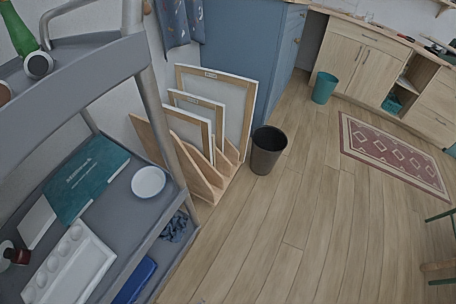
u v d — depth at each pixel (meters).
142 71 0.164
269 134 0.926
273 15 0.577
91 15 0.337
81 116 0.459
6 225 0.272
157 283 0.503
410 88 1.064
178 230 0.600
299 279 0.626
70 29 0.308
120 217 0.351
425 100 1.010
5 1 0.122
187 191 0.403
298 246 0.724
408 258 0.601
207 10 0.679
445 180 0.917
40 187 0.364
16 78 0.164
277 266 0.671
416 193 0.863
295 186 0.936
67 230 0.297
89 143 0.456
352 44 1.143
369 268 0.613
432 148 1.181
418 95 1.044
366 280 0.578
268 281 0.630
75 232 0.306
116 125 0.611
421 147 1.181
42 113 0.087
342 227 0.769
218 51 0.827
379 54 1.056
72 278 0.243
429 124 1.097
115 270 0.276
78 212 0.327
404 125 1.329
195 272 0.655
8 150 0.071
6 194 0.284
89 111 0.480
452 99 0.828
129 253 0.302
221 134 0.779
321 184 0.942
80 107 0.116
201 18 0.662
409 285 0.510
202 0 0.648
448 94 0.833
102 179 0.379
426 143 1.227
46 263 0.240
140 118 0.591
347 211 0.825
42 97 0.084
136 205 0.373
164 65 0.706
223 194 0.907
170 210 0.354
